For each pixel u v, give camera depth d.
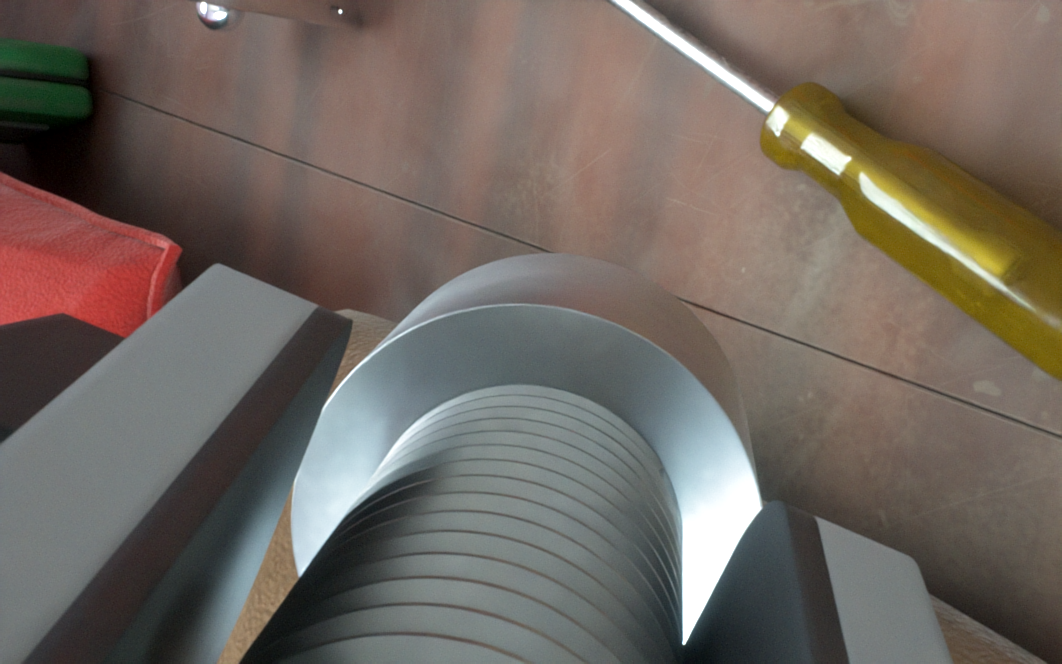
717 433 0.081
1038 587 0.304
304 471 0.084
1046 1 0.298
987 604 0.311
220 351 0.053
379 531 0.059
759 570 0.061
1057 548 0.301
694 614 0.083
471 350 0.082
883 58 0.323
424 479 0.066
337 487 0.084
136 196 0.525
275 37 0.468
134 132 0.525
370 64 0.438
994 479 0.309
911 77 0.319
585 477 0.069
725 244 0.353
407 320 0.089
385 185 0.436
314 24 0.455
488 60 0.405
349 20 0.436
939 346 0.316
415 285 0.428
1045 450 0.302
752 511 0.082
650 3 0.366
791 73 0.339
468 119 0.411
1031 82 0.301
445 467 0.066
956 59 0.312
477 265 0.410
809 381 0.338
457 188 0.415
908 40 0.319
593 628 0.054
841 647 0.052
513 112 0.399
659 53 0.364
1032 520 0.304
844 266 0.331
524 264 0.095
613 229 0.376
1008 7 0.304
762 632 0.057
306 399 0.057
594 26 0.378
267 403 0.051
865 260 0.327
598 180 0.379
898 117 0.321
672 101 0.362
